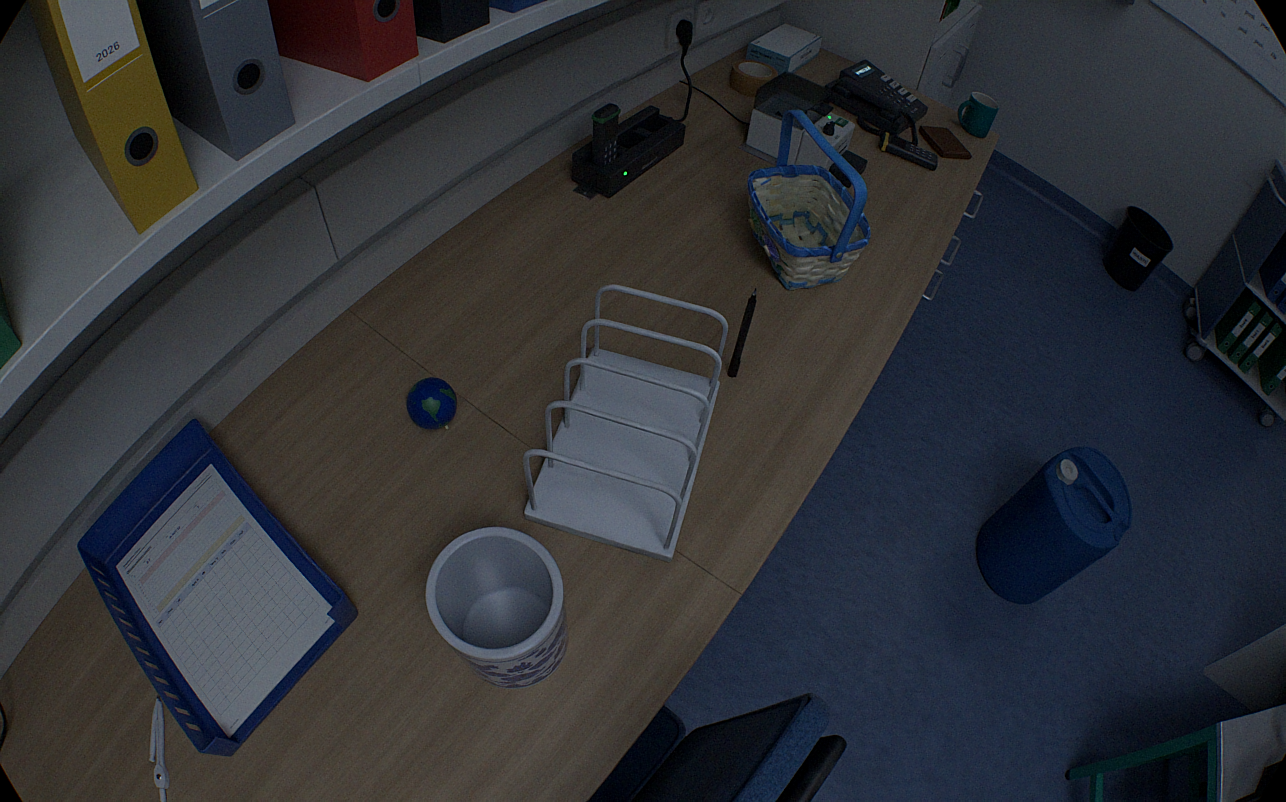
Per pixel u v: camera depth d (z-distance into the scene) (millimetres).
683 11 1110
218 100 311
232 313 677
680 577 709
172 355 619
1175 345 2130
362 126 753
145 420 618
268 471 737
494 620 652
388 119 785
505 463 774
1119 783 1150
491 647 635
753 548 734
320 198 711
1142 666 1345
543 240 999
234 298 669
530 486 674
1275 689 1089
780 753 402
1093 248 2429
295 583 654
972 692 1333
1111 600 1469
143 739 513
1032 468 1716
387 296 915
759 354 897
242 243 639
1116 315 2177
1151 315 2218
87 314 290
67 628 563
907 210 1132
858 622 1437
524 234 1005
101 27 207
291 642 614
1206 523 1625
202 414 733
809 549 1542
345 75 418
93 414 539
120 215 323
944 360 1928
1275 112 1418
